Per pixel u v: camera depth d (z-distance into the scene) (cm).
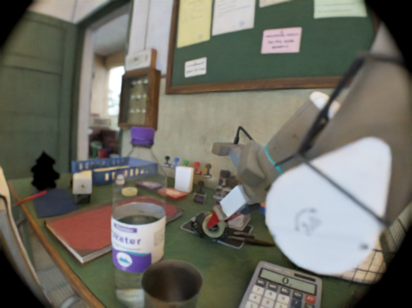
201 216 63.0
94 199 69.3
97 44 494.3
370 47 56.5
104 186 85.0
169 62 106.9
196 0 96.4
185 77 102.3
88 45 205.6
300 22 69.2
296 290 30.3
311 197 15.3
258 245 48.7
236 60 85.5
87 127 219.6
